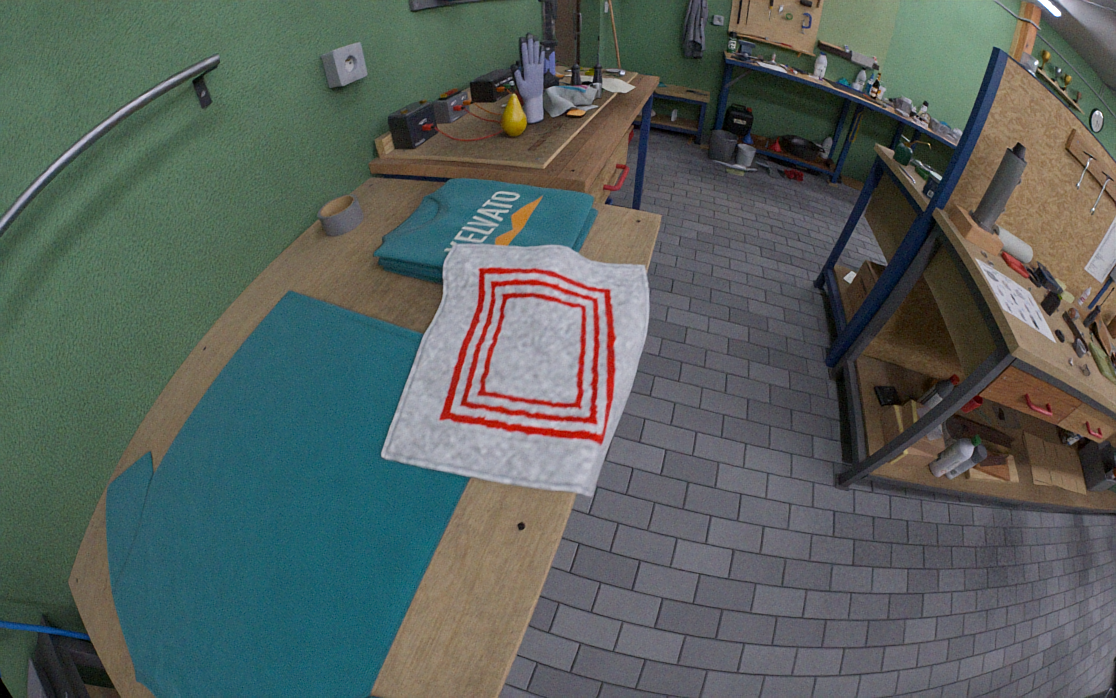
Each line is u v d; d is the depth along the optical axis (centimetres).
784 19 206.4
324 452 38.0
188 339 47.7
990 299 52.0
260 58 43.4
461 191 69.8
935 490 90.7
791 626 81.3
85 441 25.8
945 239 73.5
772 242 203.5
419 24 78.0
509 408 42.1
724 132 270.8
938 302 79.3
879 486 106.8
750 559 97.7
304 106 58.5
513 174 73.5
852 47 196.6
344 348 48.1
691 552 101.3
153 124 29.4
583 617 90.1
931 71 169.3
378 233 67.3
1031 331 43.4
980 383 54.1
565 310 51.3
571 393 43.5
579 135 86.4
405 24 73.6
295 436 39.0
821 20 192.9
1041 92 30.0
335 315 52.3
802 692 65.8
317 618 25.7
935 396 98.0
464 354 46.6
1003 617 52.8
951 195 71.3
